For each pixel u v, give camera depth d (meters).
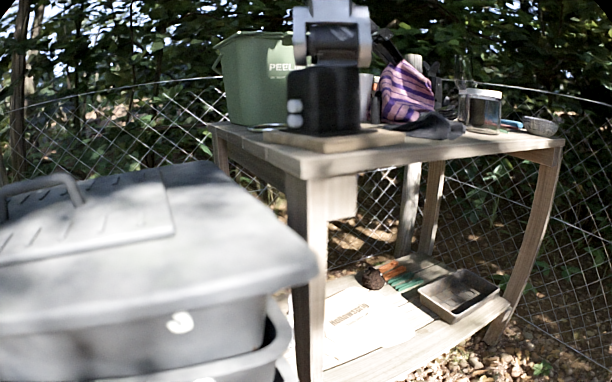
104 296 0.174
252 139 0.449
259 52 0.531
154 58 1.390
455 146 0.407
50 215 0.277
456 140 0.442
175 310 0.186
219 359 0.266
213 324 0.240
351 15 0.332
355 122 0.382
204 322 0.235
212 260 0.226
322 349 0.435
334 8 0.326
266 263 0.222
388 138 0.379
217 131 0.632
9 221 0.257
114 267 0.209
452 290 0.938
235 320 0.249
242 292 0.205
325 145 0.328
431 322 0.821
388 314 0.837
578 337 0.806
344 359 0.701
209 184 0.410
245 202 0.342
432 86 0.794
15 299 0.150
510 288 0.840
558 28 1.009
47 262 0.206
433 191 1.103
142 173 0.422
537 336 0.890
